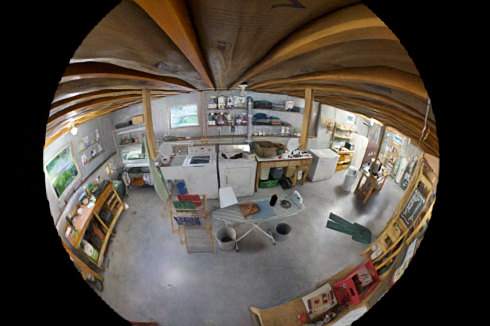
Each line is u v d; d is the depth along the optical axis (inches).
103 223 44.20
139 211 85.36
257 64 21.10
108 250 36.81
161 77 23.31
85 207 33.16
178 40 6.92
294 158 112.84
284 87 55.22
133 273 34.11
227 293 41.05
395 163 115.75
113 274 22.53
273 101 116.48
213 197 111.60
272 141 130.71
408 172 73.28
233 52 12.61
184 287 39.99
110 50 2.74
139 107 93.59
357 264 38.43
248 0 3.09
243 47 11.36
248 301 36.35
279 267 56.34
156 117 103.00
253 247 71.47
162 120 105.99
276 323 11.54
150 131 35.41
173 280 42.27
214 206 105.15
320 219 87.69
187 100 103.10
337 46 6.55
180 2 2.52
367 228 62.79
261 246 71.98
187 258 59.39
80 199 31.55
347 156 143.09
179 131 114.35
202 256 62.80
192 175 98.43
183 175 102.57
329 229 76.43
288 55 11.54
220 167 99.36
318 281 40.46
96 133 63.58
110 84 10.16
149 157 38.74
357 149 135.36
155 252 56.55
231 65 18.02
